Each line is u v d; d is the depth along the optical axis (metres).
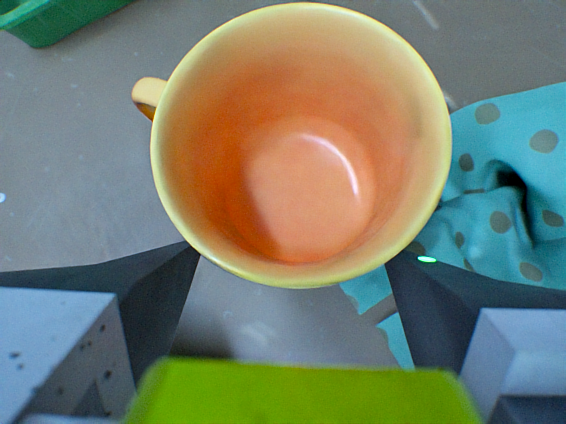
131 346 0.069
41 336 0.051
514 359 0.051
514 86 0.255
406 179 0.113
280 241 0.169
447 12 0.267
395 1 0.269
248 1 0.268
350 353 0.217
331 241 0.166
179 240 0.231
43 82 0.254
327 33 0.110
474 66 0.258
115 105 0.250
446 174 0.092
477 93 0.253
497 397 0.055
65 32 0.253
